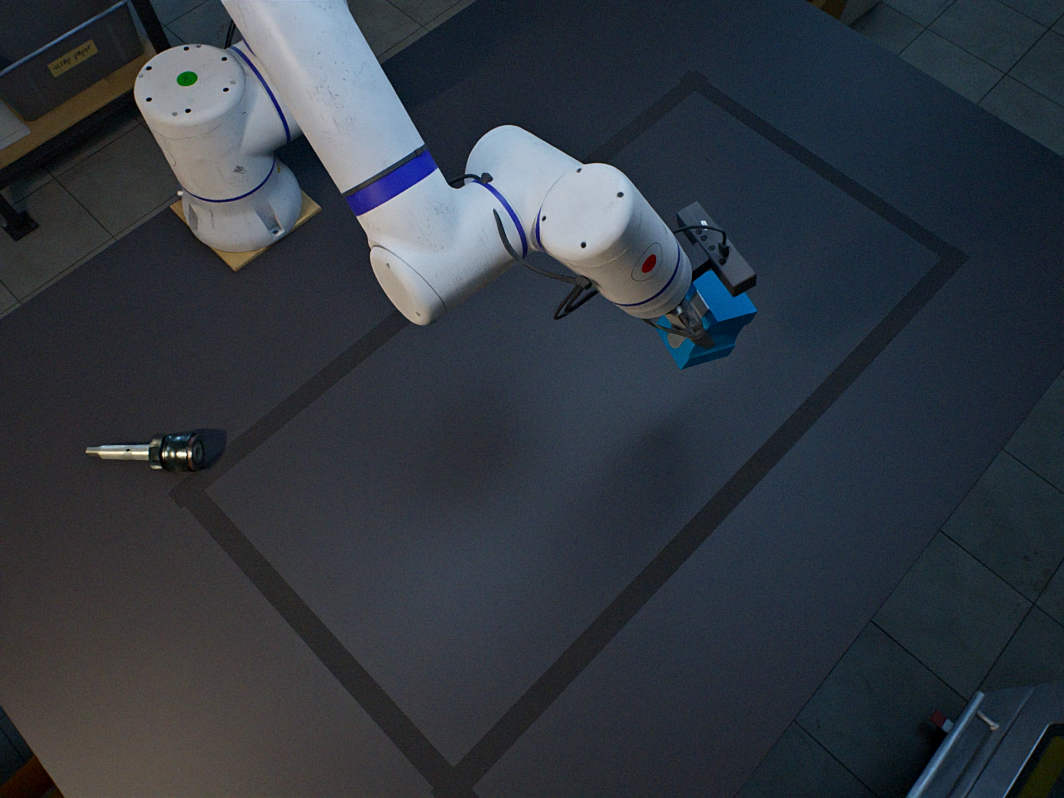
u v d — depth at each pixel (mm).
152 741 1024
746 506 1176
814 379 1269
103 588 1107
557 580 1124
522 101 1513
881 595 1123
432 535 1148
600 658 1079
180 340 1277
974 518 2107
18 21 2386
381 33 2841
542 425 1226
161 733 1029
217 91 1114
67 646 1073
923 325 1316
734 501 1179
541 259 1358
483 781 1012
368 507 1164
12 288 2355
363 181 754
